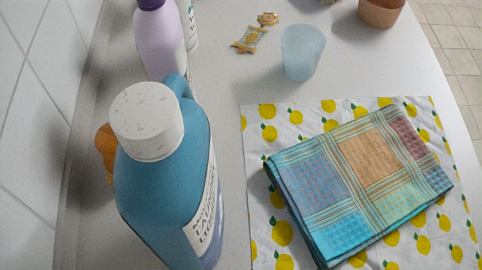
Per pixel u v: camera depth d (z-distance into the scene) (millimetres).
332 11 691
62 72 479
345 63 621
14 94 350
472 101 1704
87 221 485
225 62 625
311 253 454
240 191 507
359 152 518
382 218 463
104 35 638
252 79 605
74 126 506
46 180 416
